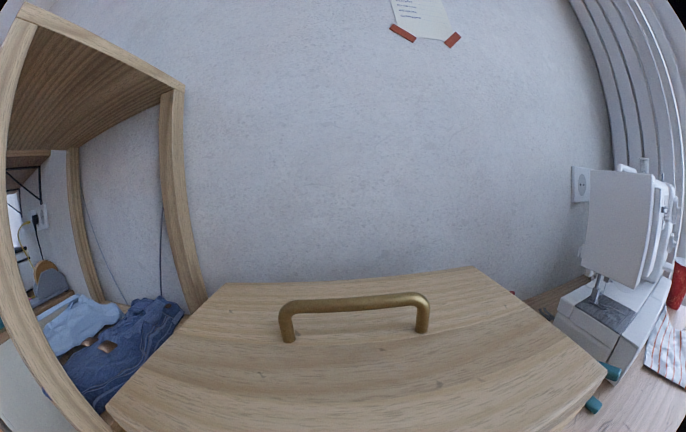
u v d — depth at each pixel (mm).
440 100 278
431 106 280
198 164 288
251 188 297
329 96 276
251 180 295
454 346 121
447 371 101
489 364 96
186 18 230
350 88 274
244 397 92
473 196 307
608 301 149
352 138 288
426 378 100
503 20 238
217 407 82
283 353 133
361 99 278
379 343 138
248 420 77
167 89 225
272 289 232
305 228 310
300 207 304
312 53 262
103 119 214
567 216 319
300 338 149
